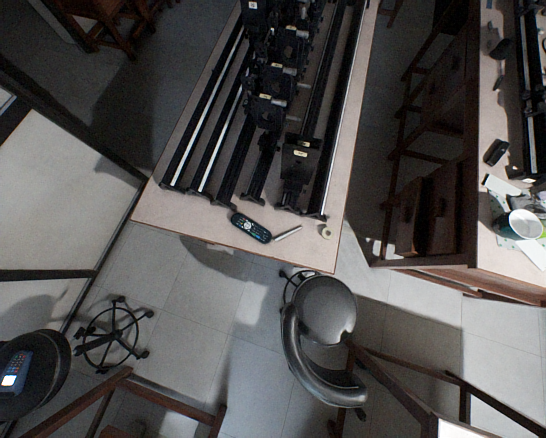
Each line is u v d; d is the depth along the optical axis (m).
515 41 0.950
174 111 2.036
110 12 1.893
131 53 2.194
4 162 0.922
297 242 0.742
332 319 0.933
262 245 0.740
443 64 1.374
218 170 0.835
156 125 1.987
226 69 0.937
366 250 1.600
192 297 1.509
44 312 1.284
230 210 0.782
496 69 0.987
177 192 0.807
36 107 0.956
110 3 1.872
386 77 2.143
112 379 1.223
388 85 2.110
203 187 0.757
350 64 0.886
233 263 1.580
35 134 0.997
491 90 0.947
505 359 1.370
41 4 1.962
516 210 0.687
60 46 2.338
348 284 1.525
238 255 1.598
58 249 1.255
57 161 1.117
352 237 1.632
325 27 1.091
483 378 1.339
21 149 0.964
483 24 1.085
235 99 0.869
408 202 1.163
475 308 1.466
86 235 1.406
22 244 1.074
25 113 0.926
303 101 0.939
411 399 0.720
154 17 2.475
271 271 1.559
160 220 0.773
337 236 0.747
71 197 1.241
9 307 1.099
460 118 1.311
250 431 1.269
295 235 0.750
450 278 1.102
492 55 1.005
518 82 0.916
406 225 1.115
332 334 0.916
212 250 1.612
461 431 0.575
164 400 1.206
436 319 1.448
